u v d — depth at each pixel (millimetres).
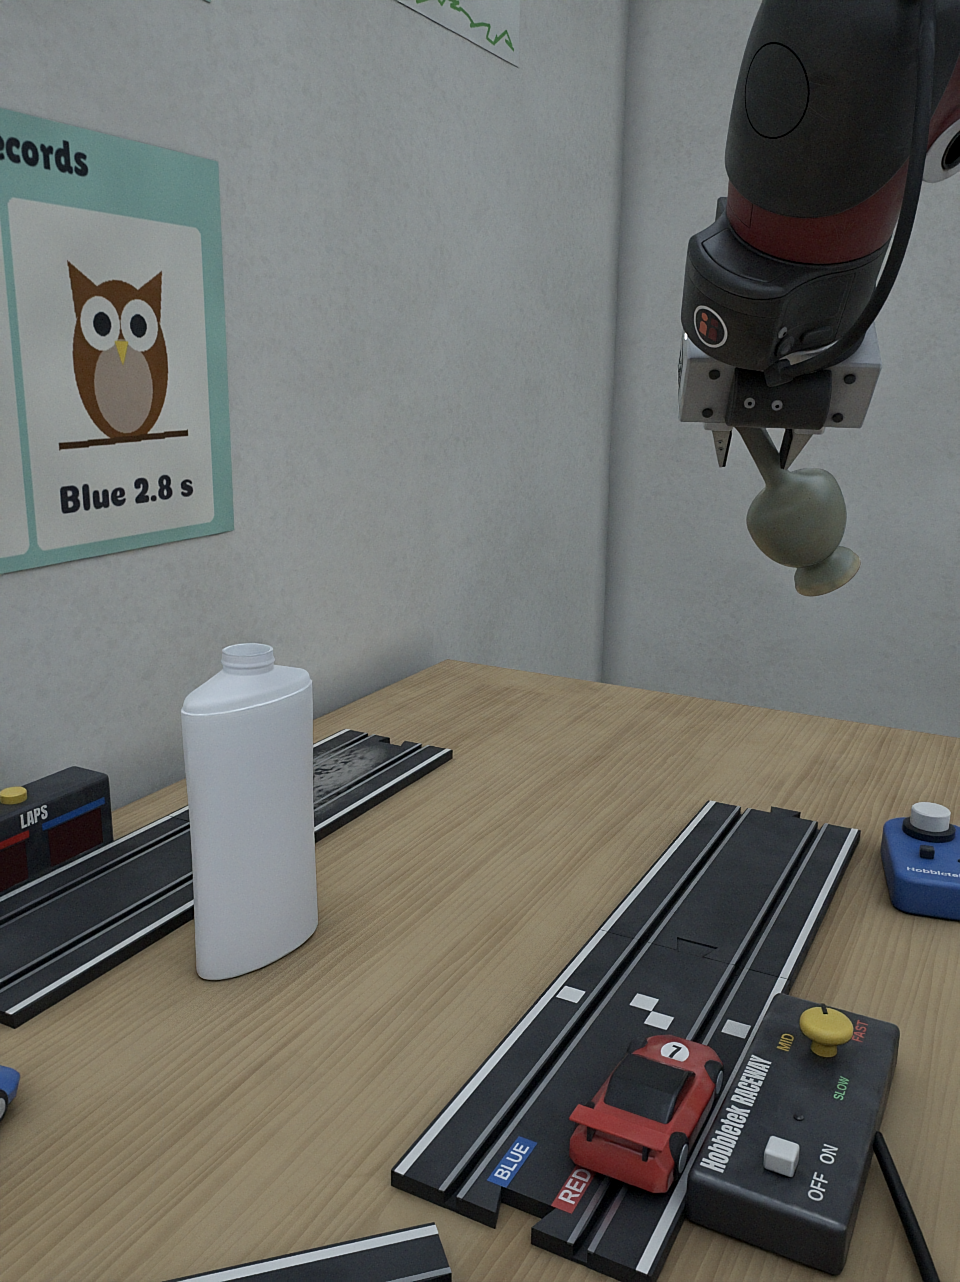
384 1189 452
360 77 1021
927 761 956
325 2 963
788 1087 482
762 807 851
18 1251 418
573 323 1519
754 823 801
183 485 880
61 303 753
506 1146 466
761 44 468
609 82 1525
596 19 1461
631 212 1610
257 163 912
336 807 819
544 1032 546
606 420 1673
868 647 1582
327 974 610
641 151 1585
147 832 771
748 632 1661
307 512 1033
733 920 660
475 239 1249
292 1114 496
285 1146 476
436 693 1134
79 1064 529
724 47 1503
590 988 585
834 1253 407
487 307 1294
